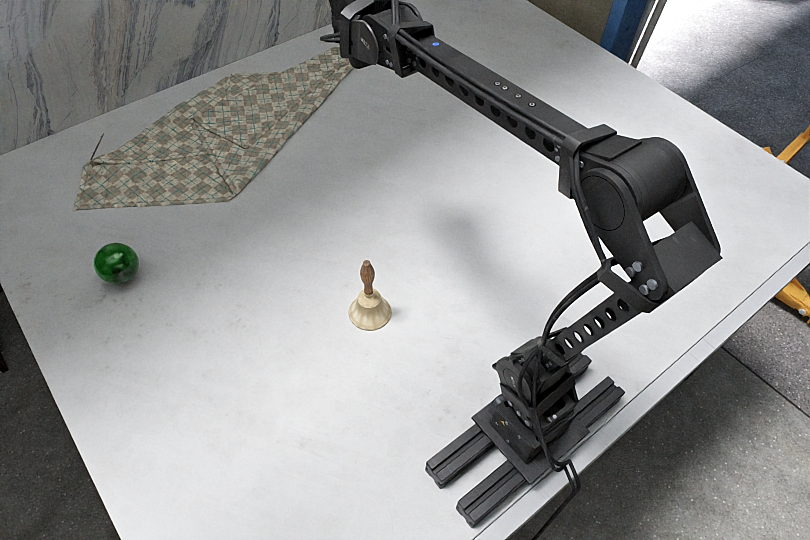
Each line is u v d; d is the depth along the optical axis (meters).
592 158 0.540
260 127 1.451
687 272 0.537
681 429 1.951
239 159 1.389
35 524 1.725
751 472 1.872
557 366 0.831
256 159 1.386
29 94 1.341
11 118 1.350
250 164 1.374
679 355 1.125
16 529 1.715
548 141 0.630
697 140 1.483
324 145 1.435
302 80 1.562
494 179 1.384
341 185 1.359
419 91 1.565
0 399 1.947
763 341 2.155
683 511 1.798
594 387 1.038
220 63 1.598
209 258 1.229
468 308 1.174
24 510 1.747
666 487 1.839
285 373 1.082
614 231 0.543
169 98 1.523
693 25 3.359
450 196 1.348
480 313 1.168
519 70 1.631
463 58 0.696
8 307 2.153
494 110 0.674
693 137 1.490
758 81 3.070
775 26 3.382
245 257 1.233
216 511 0.939
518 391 0.823
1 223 1.268
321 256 1.239
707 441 1.929
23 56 1.281
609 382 1.044
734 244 1.289
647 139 0.550
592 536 1.750
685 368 1.112
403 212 1.316
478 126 1.491
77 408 1.031
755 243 1.292
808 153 2.756
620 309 0.630
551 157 0.609
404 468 0.987
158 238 1.256
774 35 3.327
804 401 2.020
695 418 1.975
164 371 1.077
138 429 1.013
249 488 0.961
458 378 1.085
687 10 3.451
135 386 1.059
